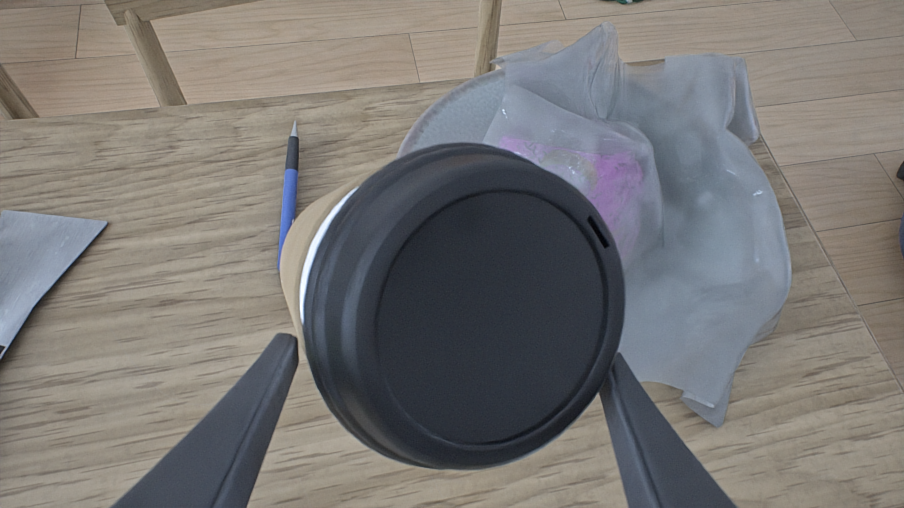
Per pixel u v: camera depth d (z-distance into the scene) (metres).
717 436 0.392
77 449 0.359
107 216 0.433
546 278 0.112
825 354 0.426
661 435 0.107
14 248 0.411
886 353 1.261
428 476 0.366
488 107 0.459
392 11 1.628
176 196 0.445
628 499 0.106
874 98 1.613
